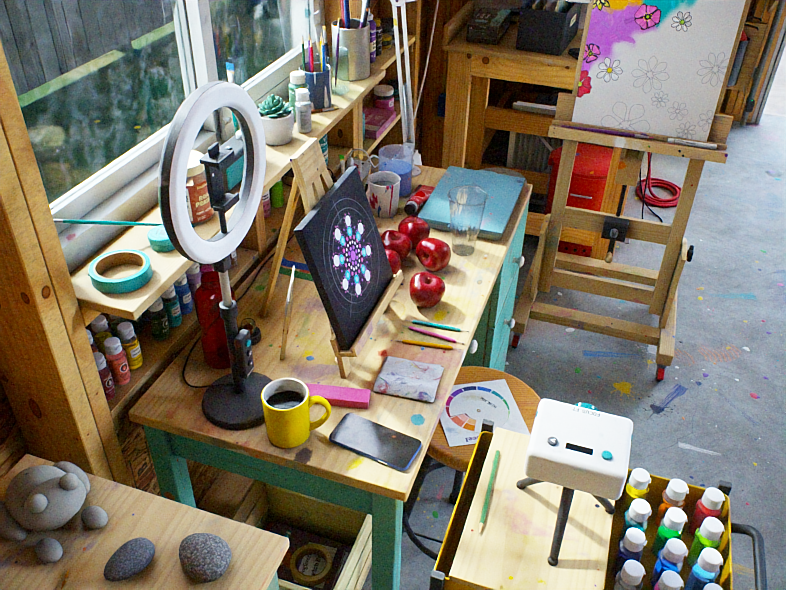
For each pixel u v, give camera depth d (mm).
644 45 2163
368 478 1211
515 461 1208
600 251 3032
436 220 1829
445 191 1952
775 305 2894
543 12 2610
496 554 1066
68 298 1139
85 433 1252
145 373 1398
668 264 2508
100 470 1316
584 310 2846
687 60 2143
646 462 2235
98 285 1170
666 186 3659
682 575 1139
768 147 4083
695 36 2109
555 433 1007
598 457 975
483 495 1151
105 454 1324
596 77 2244
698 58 2131
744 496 2138
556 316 2623
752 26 3983
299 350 1467
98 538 994
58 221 1218
